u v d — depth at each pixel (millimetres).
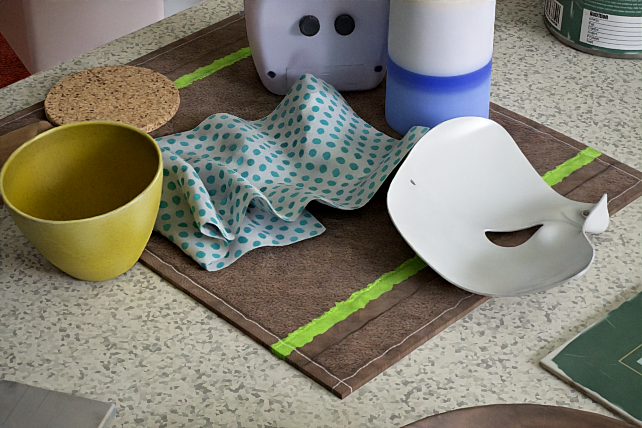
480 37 998
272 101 1084
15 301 898
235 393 829
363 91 1096
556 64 1137
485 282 892
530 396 827
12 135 1003
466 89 1015
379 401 824
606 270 923
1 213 974
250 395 828
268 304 888
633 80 1117
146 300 898
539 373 843
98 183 941
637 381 831
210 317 885
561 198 970
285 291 899
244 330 871
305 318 877
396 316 879
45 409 805
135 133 914
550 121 1068
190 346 863
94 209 946
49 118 1056
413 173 949
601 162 1016
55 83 1114
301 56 1069
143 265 927
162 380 838
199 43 1157
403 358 854
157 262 923
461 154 983
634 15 1120
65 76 1123
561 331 874
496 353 857
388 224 956
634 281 913
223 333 872
